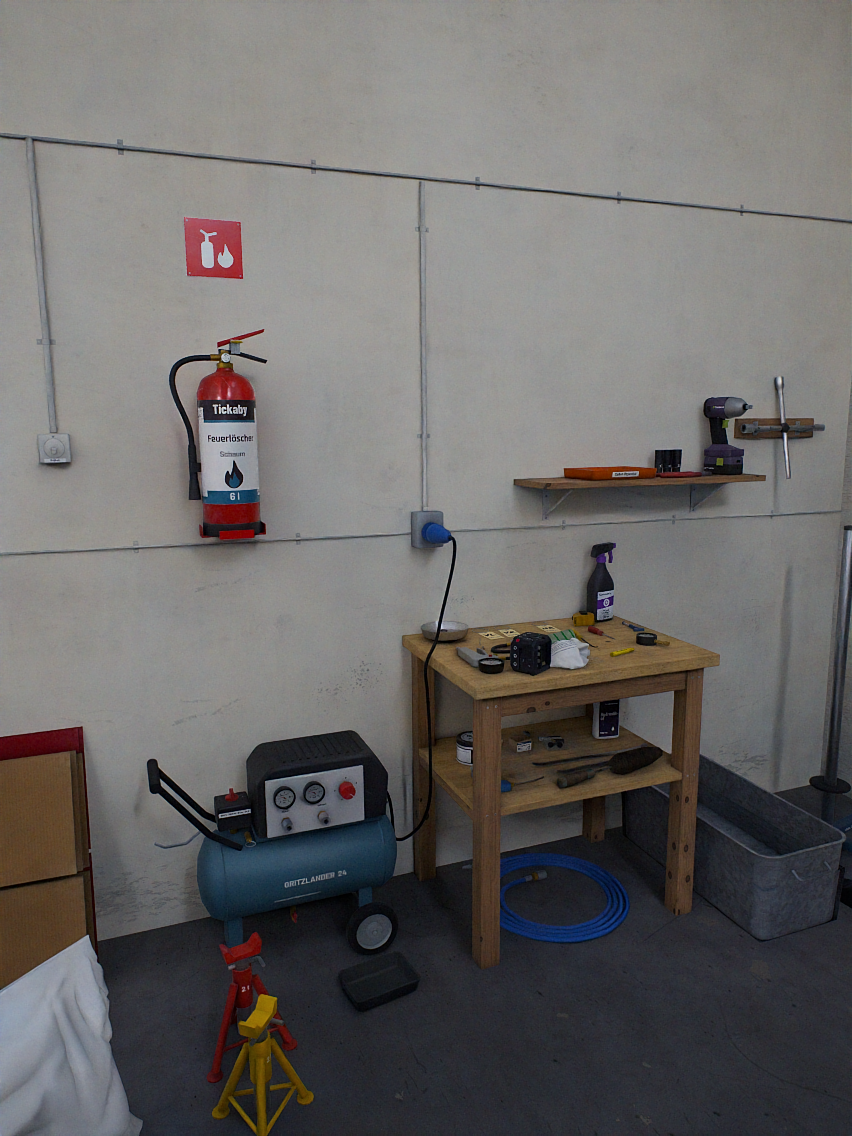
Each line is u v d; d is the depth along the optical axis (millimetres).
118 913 2347
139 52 2031
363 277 2325
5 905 2060
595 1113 1739
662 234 2666
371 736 2557
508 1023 2003
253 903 2161
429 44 2292
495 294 2482
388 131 2287
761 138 2750
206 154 2115
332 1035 1968
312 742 2312
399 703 2576
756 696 3135
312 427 2337
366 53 2233
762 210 2797
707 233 2729
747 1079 1827
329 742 2311
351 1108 1757
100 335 2097
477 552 2595
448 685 2631
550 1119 1725
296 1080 1750
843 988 2119
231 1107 1761
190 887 2415
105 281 2082
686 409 2808
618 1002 2074
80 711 2222
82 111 2005
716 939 2325
